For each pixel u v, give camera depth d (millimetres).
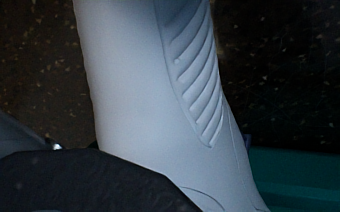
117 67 180
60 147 55
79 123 305
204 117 191
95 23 178
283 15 227
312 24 227
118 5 174
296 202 251
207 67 189
